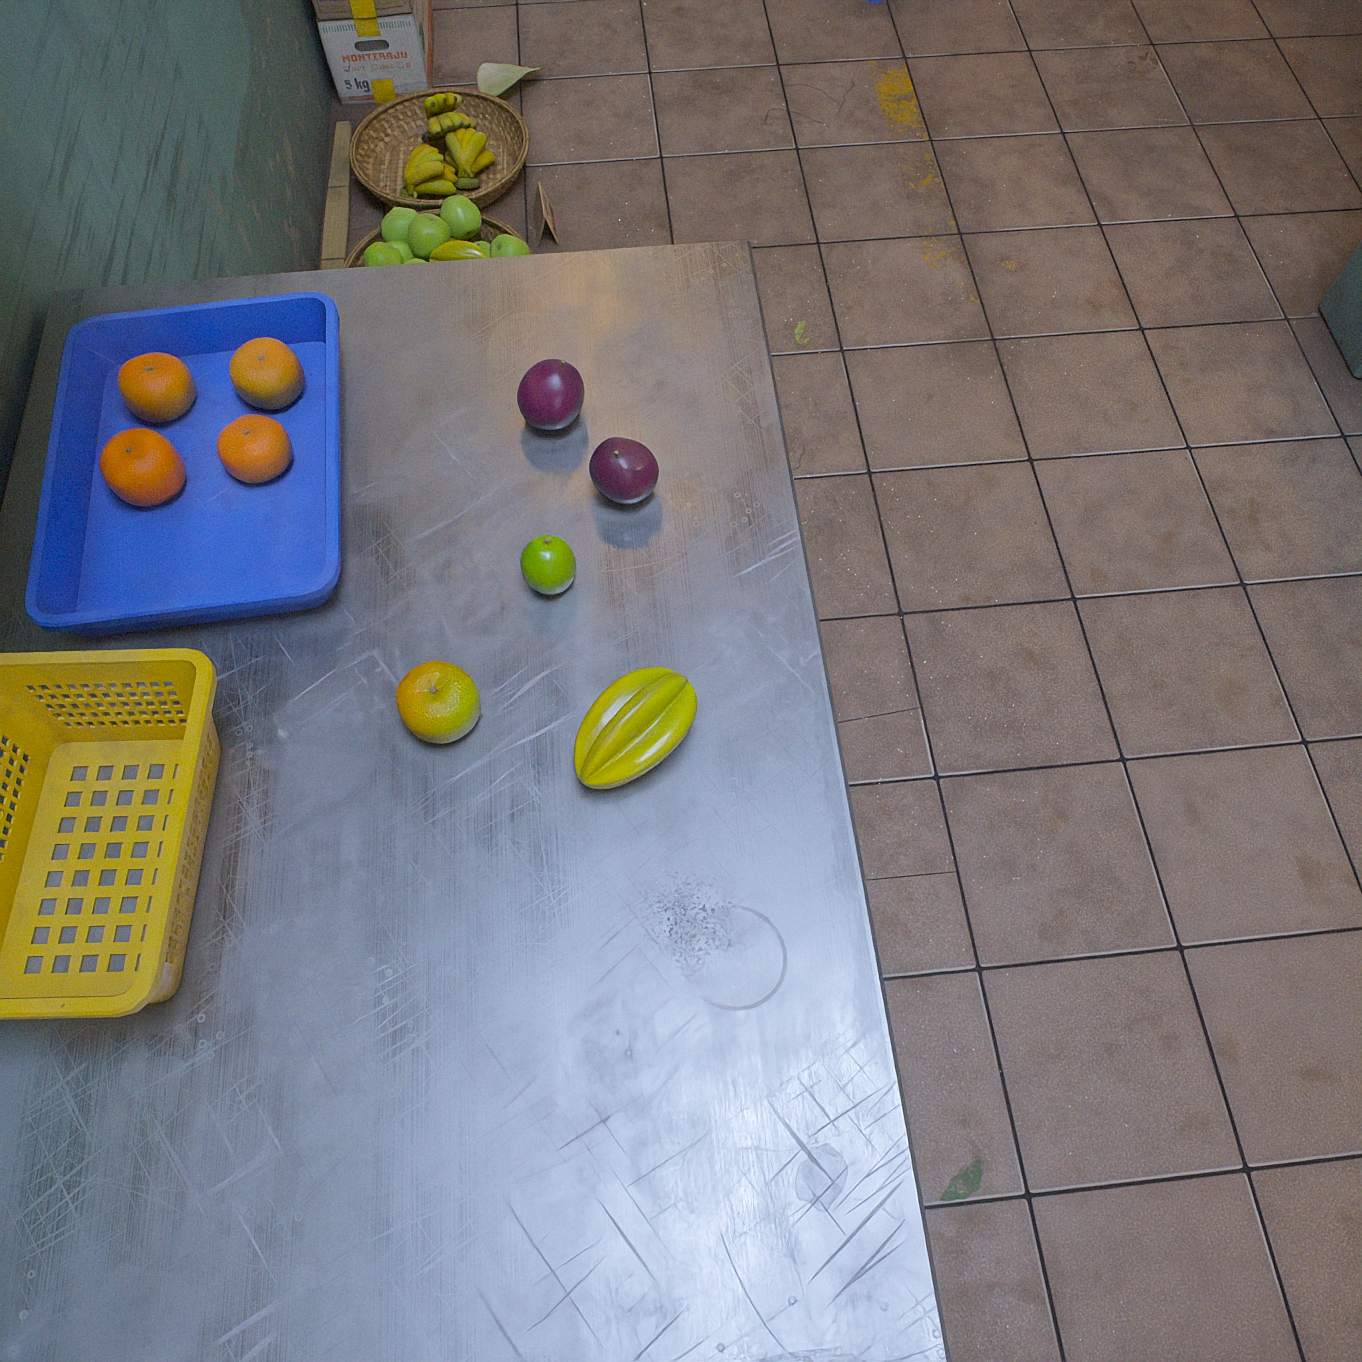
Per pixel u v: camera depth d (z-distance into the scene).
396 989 0.778
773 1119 0.738
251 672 0.896
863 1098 0.744
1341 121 2.456
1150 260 2.247
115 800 0.841
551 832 0.832
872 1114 0.740
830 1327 0.682
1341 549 1.916
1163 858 1.655
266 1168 0.724
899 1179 0.721
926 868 1.649
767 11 2.640
